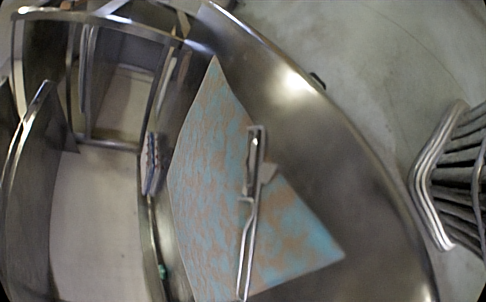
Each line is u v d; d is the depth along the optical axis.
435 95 0.447
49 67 0.371
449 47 0.306
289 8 1.312
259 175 0.160
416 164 0.473
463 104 0.221
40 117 0.219
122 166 0.617
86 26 0.323
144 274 0.420
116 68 0.956
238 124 0.201
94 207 0.435
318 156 0.122
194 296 0.256
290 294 0.119
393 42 0.639
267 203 0.154
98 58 0.429
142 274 0.415
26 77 0.193
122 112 0.784
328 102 0.121
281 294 0.126
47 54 0.317
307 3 1.155
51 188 0.306
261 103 0.177
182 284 0.310
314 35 1.105
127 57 1.010
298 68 0.148
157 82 0.546
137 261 0.434
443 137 0.325
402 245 0.062
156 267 0.446
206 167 0.252
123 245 0.435
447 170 0.223
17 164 0.108
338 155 0.109
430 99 0.476
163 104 0.558
